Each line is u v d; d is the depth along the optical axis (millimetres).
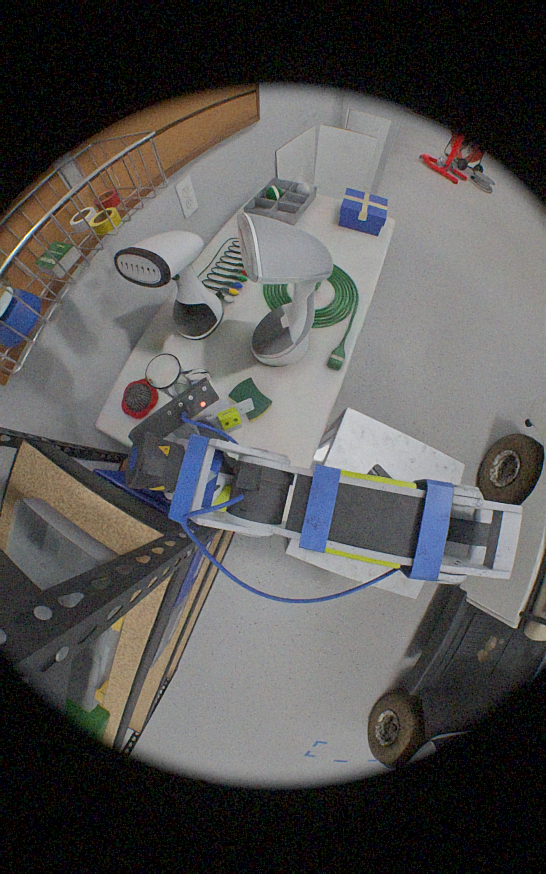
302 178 1035
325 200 737
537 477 844
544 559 620
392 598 1163
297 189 691
